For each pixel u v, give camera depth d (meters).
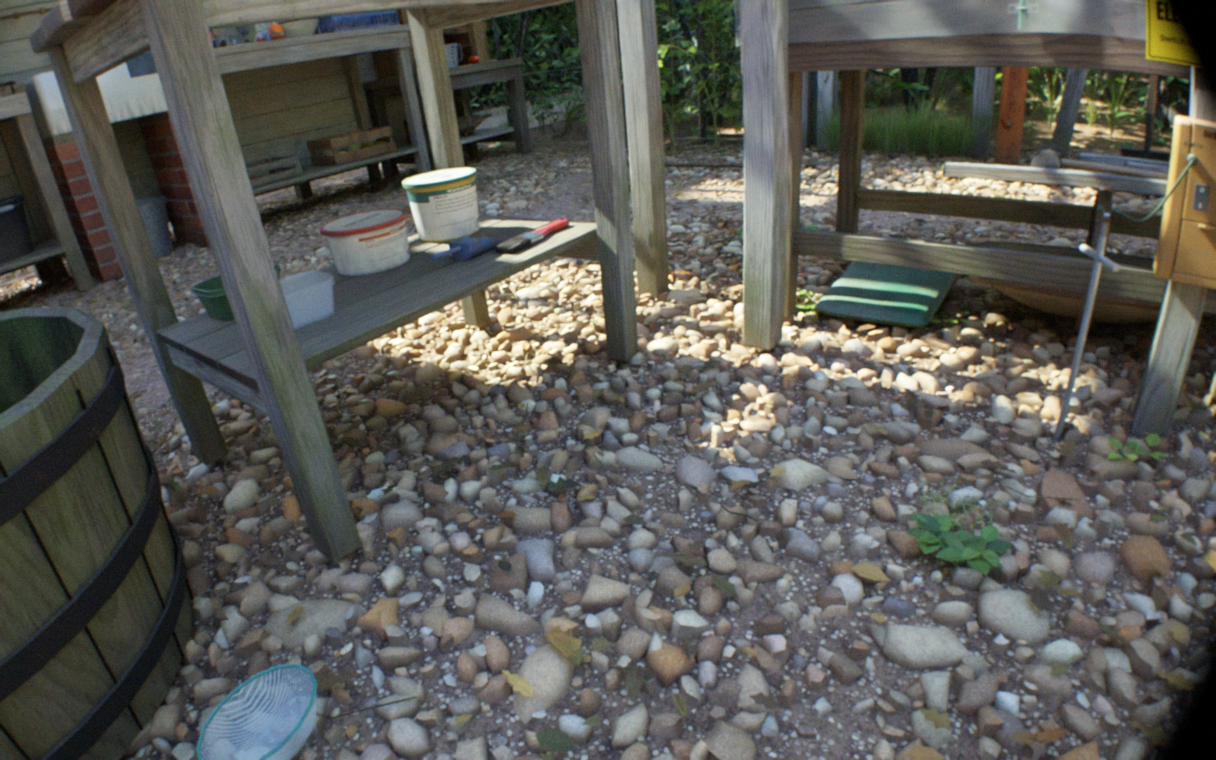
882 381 1.147
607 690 0.670
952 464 0.910
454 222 1.280
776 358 1.282
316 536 0.883
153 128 2.934
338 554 0.881
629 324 1.290
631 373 1.302
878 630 0.670
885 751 0.548
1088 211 1.240
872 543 0.780
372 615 0.791
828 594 0.714
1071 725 0.528
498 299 1.820
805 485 0.921
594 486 0.961
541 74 5.000
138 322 2.123
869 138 2.929
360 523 0.965
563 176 3.441
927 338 1.232
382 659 0.730
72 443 0.575
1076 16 0.822
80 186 2.559
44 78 2.354
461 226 1.290
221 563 0.920
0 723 0.503
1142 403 0.863
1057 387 1.028
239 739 0.669
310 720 0.639
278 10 0.676
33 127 2.362
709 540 0.833
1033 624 0.629
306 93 3.789
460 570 0.868
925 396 1.046
